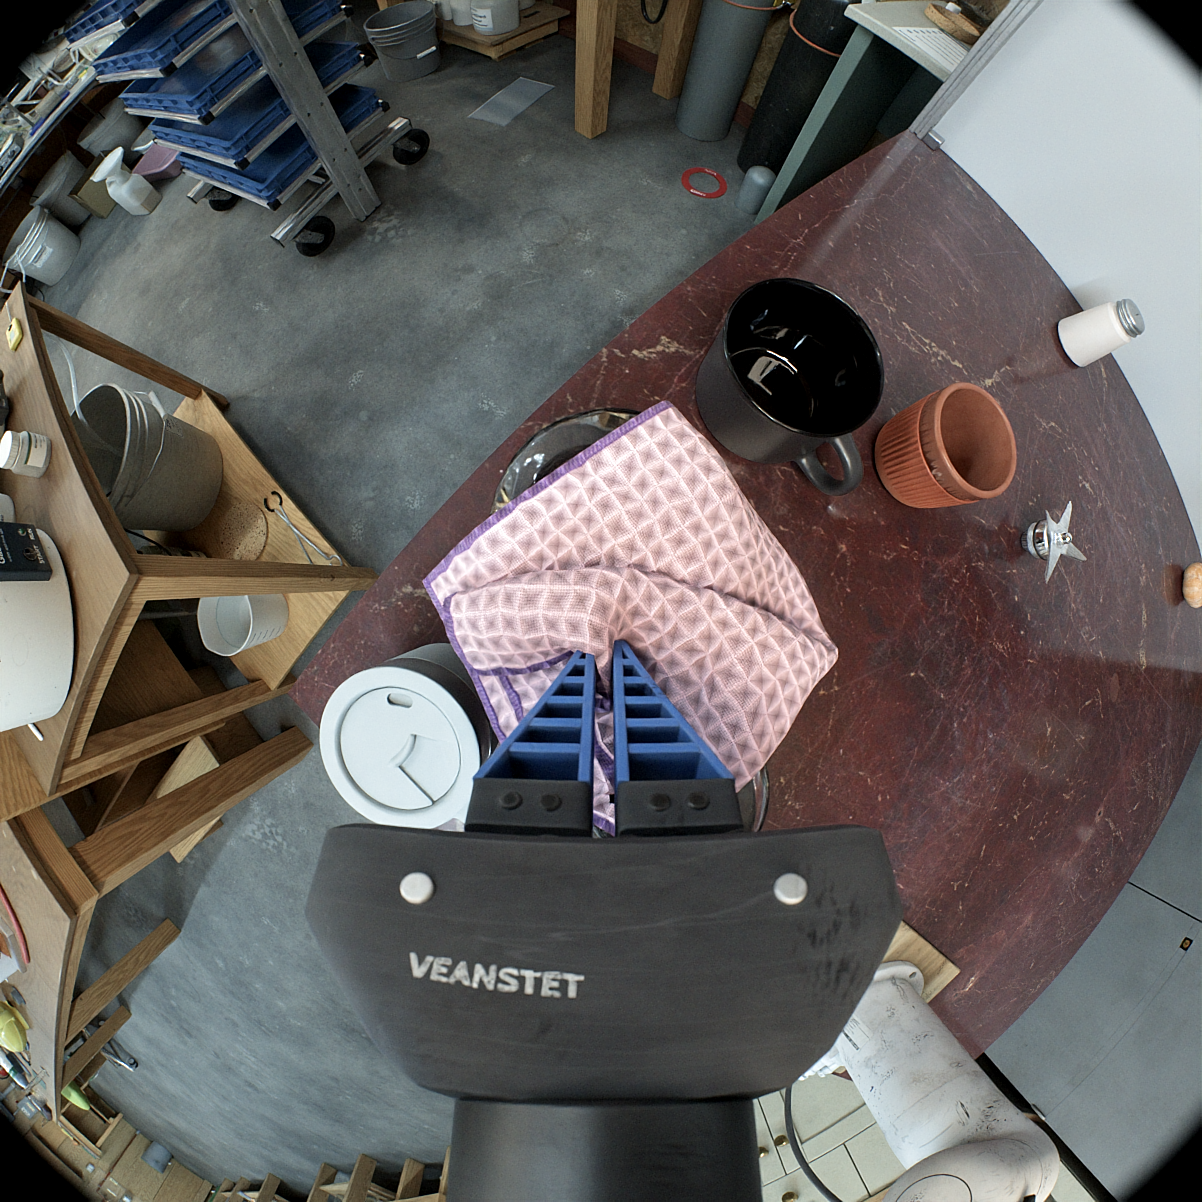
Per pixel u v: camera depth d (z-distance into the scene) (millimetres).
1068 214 283
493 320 1156
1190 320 225
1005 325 357
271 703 1155
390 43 878
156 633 829
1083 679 374
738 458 347
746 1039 52
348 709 231
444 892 73
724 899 73
